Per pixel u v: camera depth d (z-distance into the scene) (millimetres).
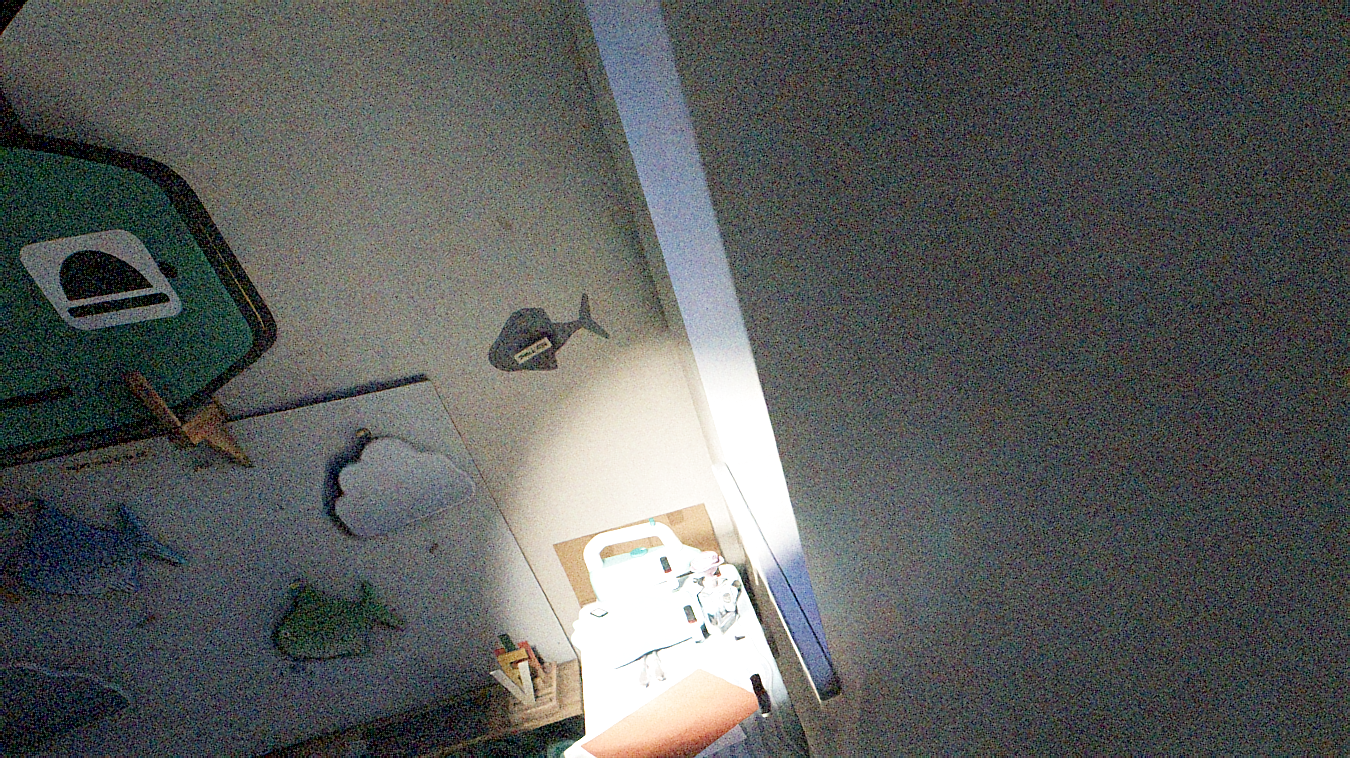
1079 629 283
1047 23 184
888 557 535
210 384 1690
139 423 1685
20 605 1922
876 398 430
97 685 2058
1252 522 176
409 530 2136
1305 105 129
